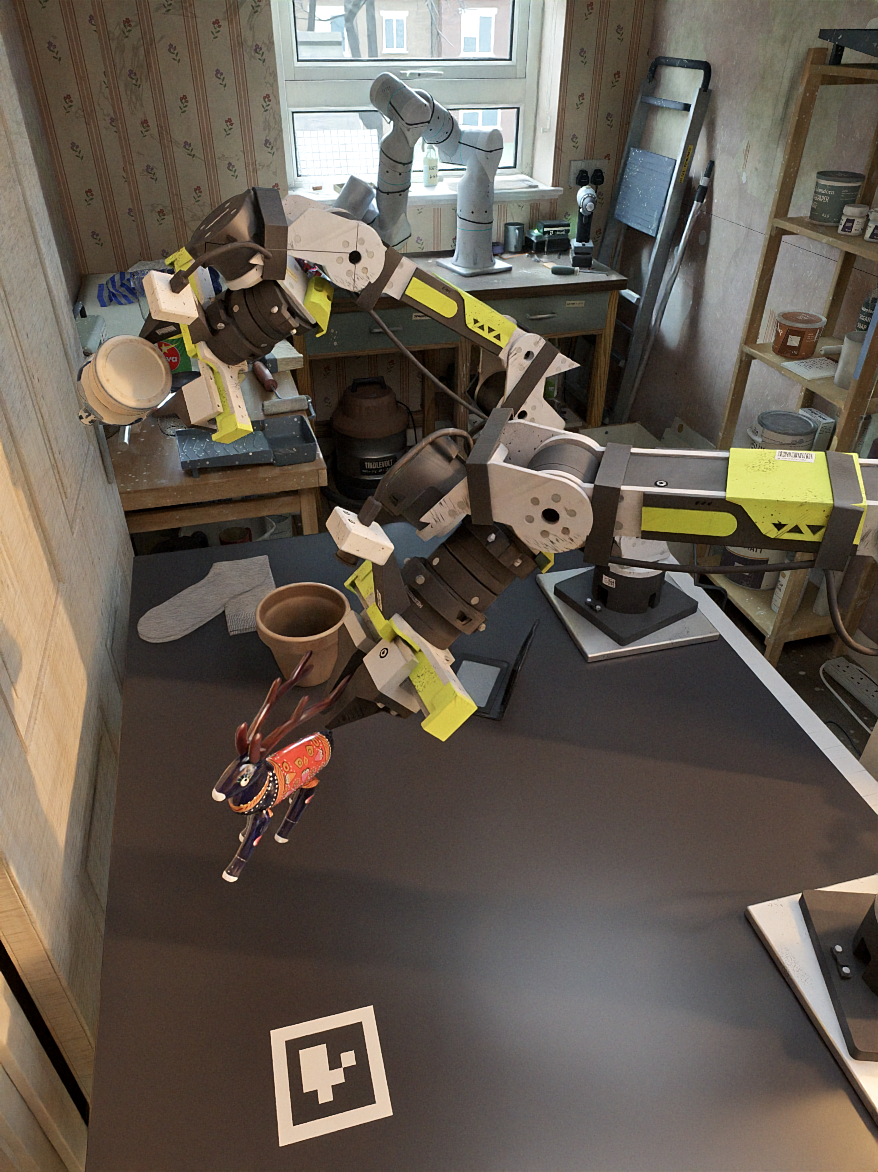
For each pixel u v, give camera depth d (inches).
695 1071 25.53
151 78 101.54
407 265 28.70
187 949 28.63
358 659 23.78
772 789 34.72
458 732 37.25
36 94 99.29
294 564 48.29
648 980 27.87
